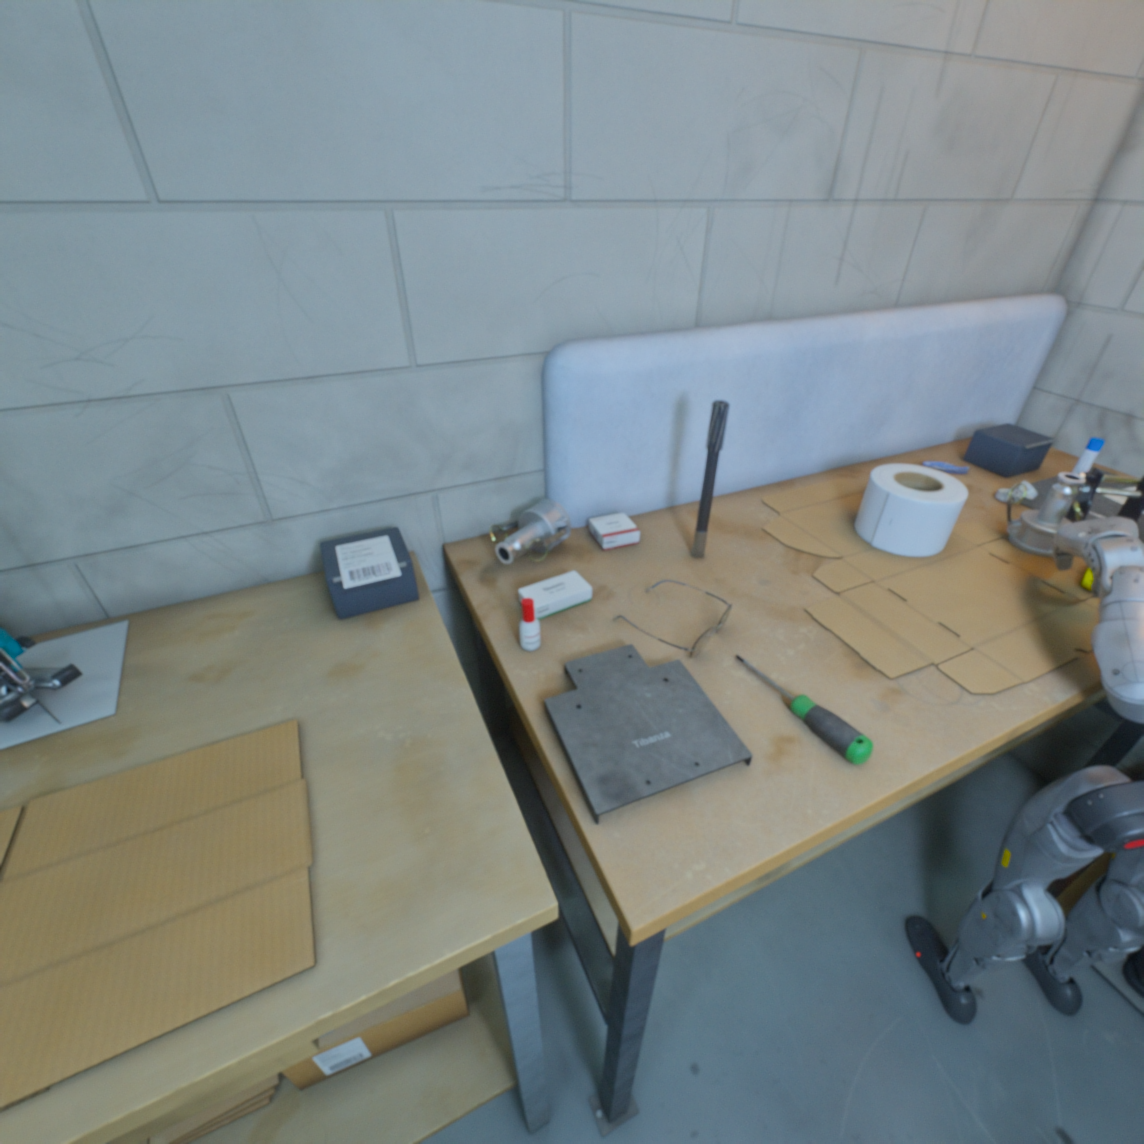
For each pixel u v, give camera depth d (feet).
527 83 2.315
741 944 4.278
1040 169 3.748
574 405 3.019
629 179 2.679
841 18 2.707
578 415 3.055
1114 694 2.126
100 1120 1.286
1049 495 3.180
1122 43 3.493
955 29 2.981
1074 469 4.044
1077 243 4.284
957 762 2.153
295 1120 2.919
